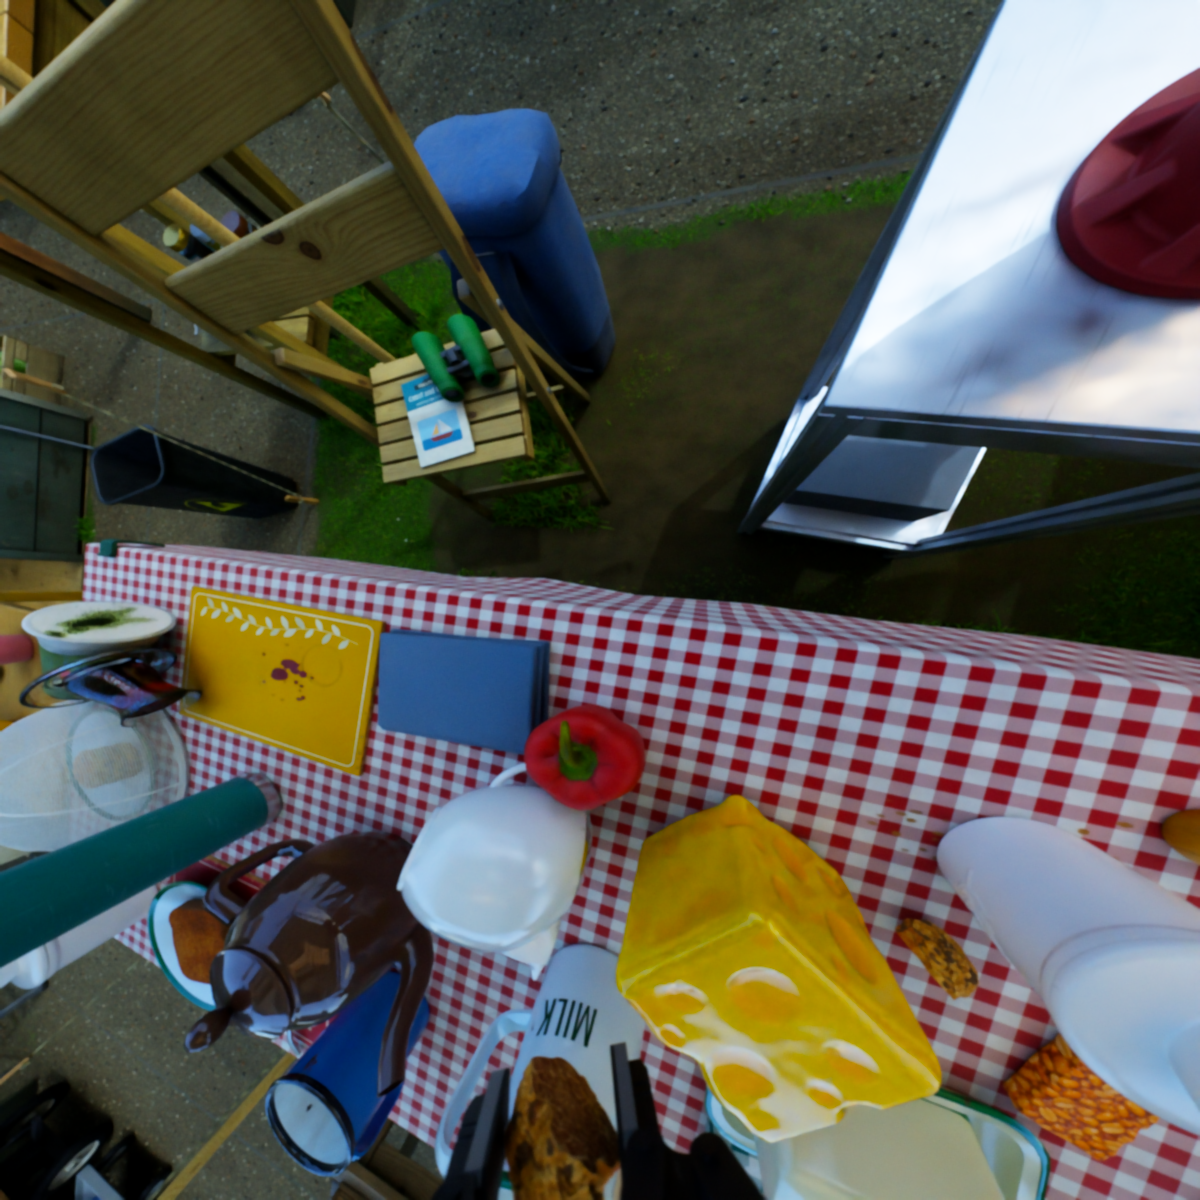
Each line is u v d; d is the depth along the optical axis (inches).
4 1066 88.51
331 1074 10.33
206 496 44.75
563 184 23.71
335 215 14.68
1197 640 27.53
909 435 12.05
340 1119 9.68
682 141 36.85
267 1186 61.32
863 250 32.76
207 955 14.79
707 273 36.59
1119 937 5.21
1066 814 7.71
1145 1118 7.08
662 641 10.04
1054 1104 7.48
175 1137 68.63
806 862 8.16
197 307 18.31
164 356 61.71
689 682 9.86
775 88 34.32
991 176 9.95
